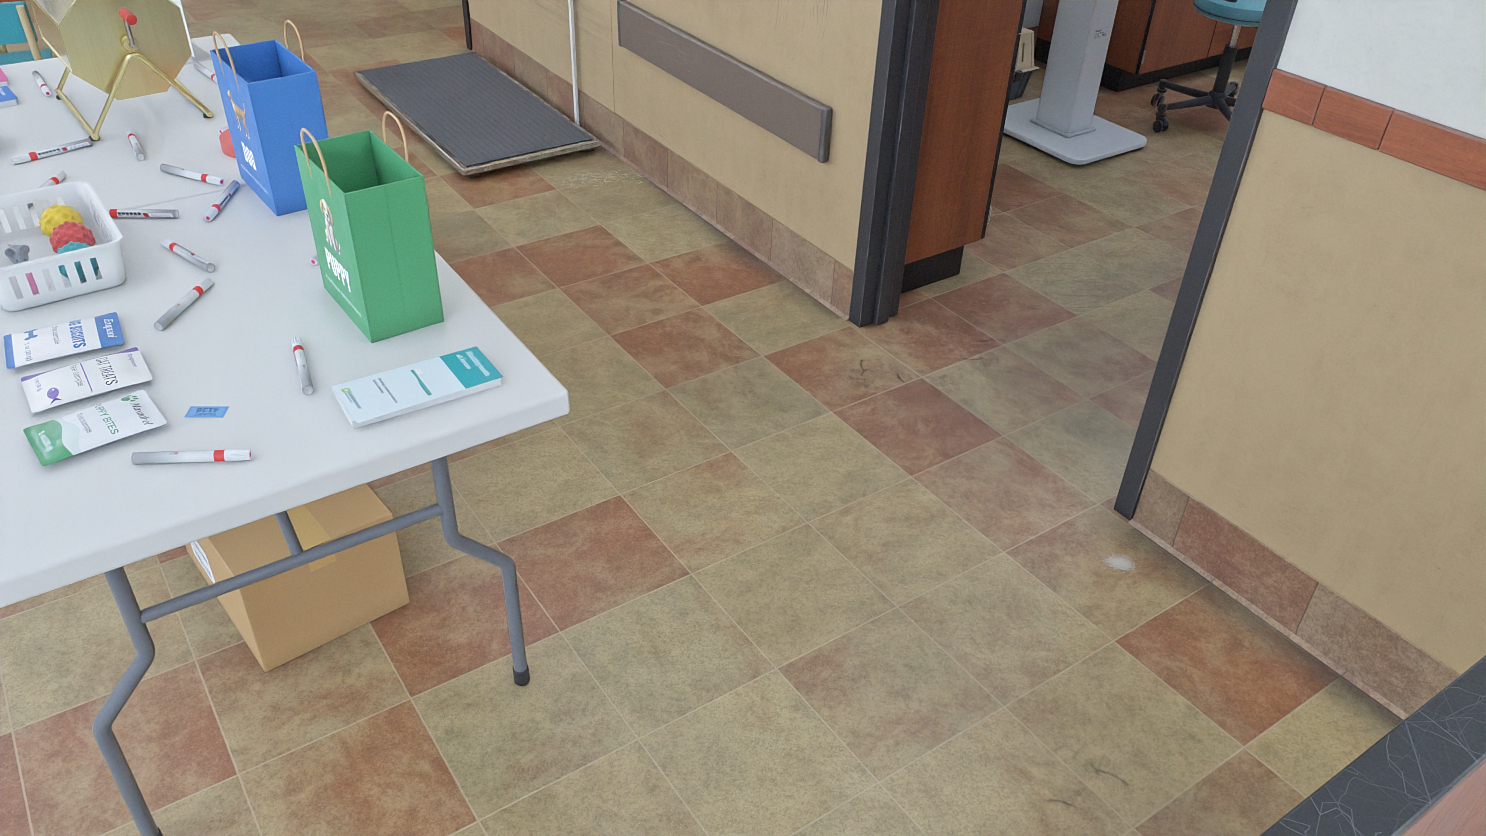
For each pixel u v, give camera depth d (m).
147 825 1.756
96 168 2.125
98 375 1.543
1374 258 1.898
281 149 1.937
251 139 1.952
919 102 2.857
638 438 2.724
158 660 2.115
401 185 1.572
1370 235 1.891
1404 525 2.002
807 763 1.979
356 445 1.471
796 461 2.672
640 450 2.686
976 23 2.949
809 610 2.279
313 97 1.927
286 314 1.727
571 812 1.882
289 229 1.953
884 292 3.133
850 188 3.029
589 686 2.101
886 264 3.078
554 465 2.628
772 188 3.341
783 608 2.281
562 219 3.659
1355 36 1.811
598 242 3.538
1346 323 1.975
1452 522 1.927
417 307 1.686
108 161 2.153
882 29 2.712
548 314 3.176
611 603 2.275
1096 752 2.020
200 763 1.935
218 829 1.834
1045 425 2.826
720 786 1.934
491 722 2.026
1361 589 2.114
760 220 3.444
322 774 1.925
